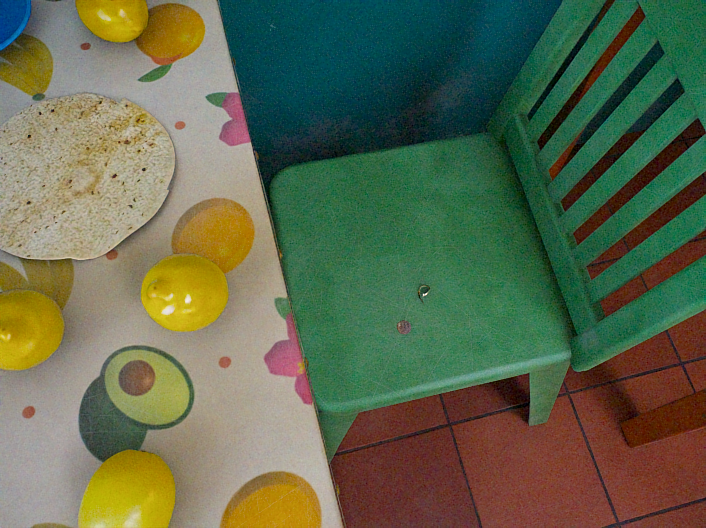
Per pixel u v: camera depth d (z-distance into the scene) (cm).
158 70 61.3
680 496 117.2
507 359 83.1
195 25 63.6
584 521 115.2
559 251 84.1
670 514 115.9
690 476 118.7
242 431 47.8
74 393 48.7
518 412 123.0
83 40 62.7
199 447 47.3
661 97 138.0
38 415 48.0
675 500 116.9
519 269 88.3
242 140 58.2
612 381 125.7
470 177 94.1
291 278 87.3
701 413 95.1
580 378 125.8
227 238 54.2
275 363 49.9
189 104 59.8
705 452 120.5
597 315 79.0
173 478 43.9
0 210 54.4
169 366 49.7
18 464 46.6
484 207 92.1
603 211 141.0
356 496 116.4
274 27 91.2
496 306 86.0
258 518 45.4
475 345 83.8
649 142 67.0
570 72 78.5
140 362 49.8
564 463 119.3
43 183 55.4
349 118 116.0
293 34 93.4
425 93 114.9
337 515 45.6
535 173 87.6
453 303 86.1
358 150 126.6
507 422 122.2
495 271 88.1
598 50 73.1
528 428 121.8
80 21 63.6
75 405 48.4
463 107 122.1
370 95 111.4
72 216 54.3
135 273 52.8
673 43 61.2
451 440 120.7
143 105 59.6
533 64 84.7
